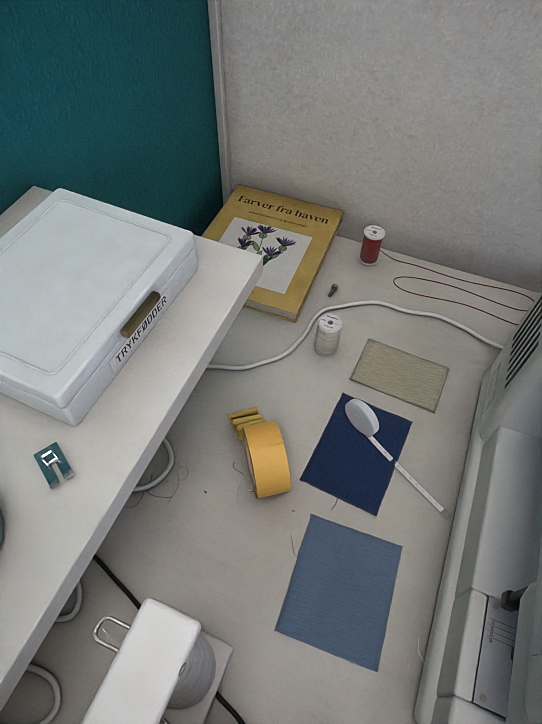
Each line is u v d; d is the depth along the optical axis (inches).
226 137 32.94
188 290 16.45
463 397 26.61
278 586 21.14
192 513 22.87
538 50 22.97
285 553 21.91
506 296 30.82
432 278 31.62
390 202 32.13
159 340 15.25
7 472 12.77
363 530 22.53
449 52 24.43
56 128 19.74
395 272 31.89
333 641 19.95
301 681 19.21
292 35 26.69
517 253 31.35
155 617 9.04
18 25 16.72
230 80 30.04
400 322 29.52
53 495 12.44
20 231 15.66
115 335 13.63
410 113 27.38
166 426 14.14
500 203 29.29
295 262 31.12
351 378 27.09
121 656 8.69
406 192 31.14
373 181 31.45
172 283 15.62
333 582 21.21
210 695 17.93
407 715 18.64
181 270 15.87
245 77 29.52
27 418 13.66
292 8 25.68
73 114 20.34
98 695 8.37
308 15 25.64
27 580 11.30
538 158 26.56
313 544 22.09
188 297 16.27
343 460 24.37
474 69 24.56
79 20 19.05
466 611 17.65
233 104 31.18
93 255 15.09
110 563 21.58
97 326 13.53
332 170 32.00
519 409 20.50
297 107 29.68
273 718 18.53
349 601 20.80
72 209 16.30
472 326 29.42
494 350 28.43
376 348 28.33
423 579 21.37
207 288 16.51
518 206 29.00
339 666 19.50
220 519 22.73
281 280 30.22
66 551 11.67
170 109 26.76
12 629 10.74
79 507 12.27
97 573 21.34
